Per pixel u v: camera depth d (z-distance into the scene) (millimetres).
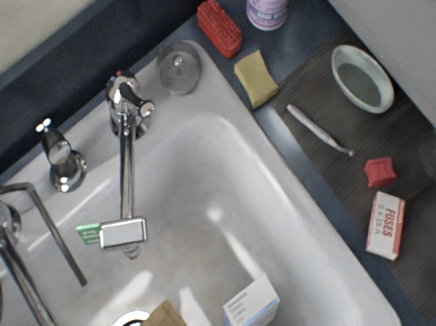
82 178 882
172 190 1025
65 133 911
